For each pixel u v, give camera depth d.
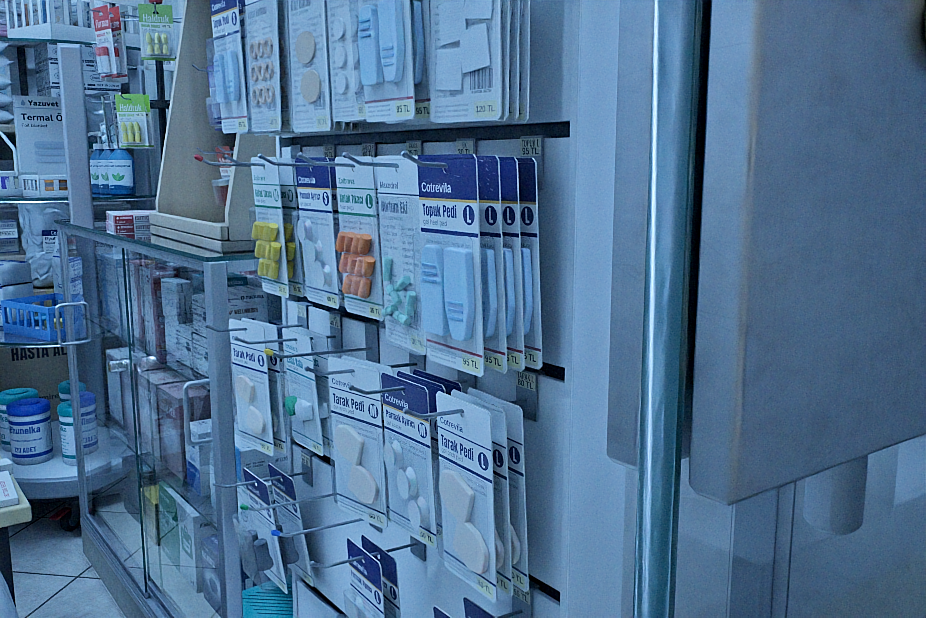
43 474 2.310
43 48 2.247
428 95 0.820
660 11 0.153
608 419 0.172
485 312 0.774
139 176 2.690
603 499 0.851
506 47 0.734
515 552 0.832
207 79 1.683
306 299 1.294
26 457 2.372
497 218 0.753
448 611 1.026
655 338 0.164
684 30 0.157
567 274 0.793
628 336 0.165
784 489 1.697
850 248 0.161
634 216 0.161
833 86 0.150
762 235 0.144
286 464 1.479
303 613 1.380
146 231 1.704
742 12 0.138
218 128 1.653
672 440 0.171
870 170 0.161
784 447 0.157
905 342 0.178
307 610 1.366
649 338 0.163
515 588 0.907
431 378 0.927
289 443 1.348
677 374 0.169
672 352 0.167
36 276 2.823
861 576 1.583
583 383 0.812
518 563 0.844
